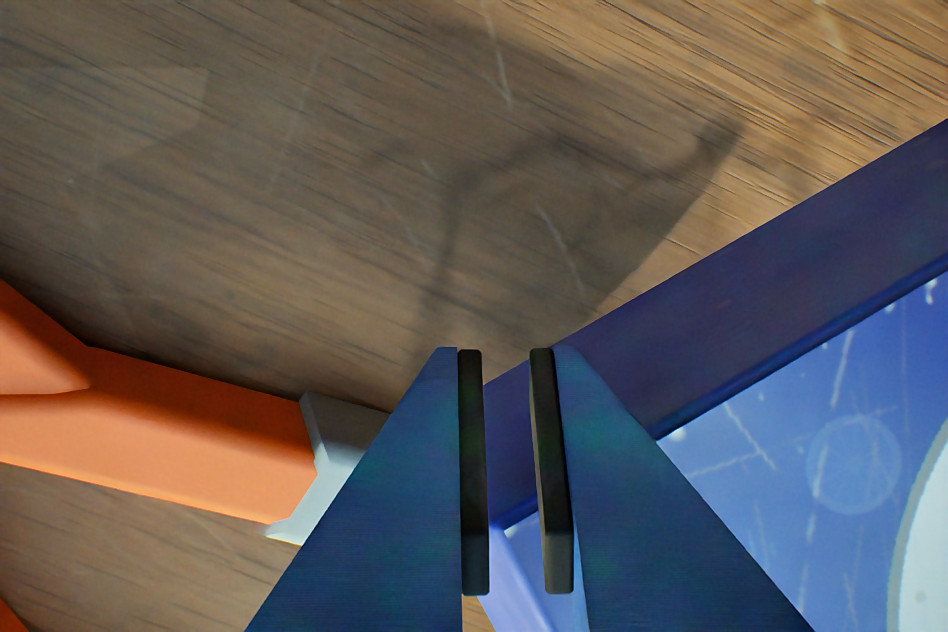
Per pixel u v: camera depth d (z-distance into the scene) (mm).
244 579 368
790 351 194
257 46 335
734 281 220
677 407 193
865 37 353
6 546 358
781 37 350
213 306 349
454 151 347
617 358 216
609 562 157
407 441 176
